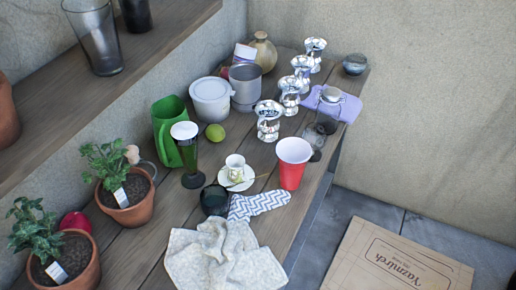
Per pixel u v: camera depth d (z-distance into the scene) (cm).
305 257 189.5
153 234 101.9
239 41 170.4
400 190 200.5
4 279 91.8
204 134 128.5
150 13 89.6
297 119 133.7
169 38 89.2
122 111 111.5
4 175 60.4
